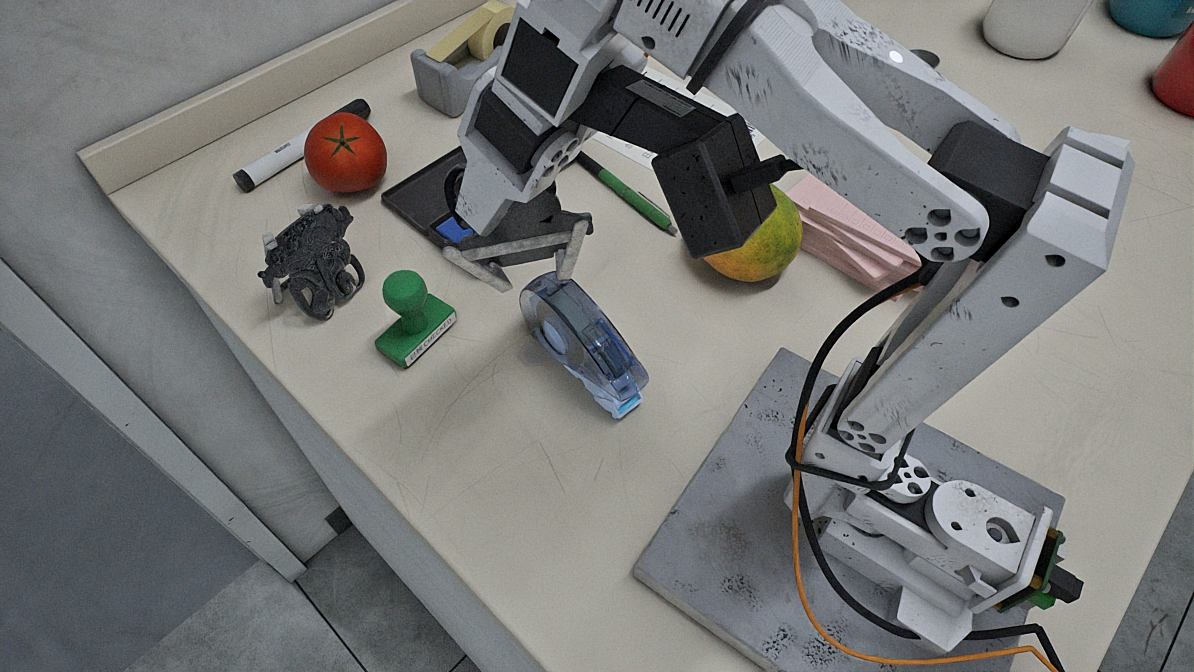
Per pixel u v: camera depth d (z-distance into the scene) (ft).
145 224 1.875
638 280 1.767
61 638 3.717
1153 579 3.919
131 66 1.838
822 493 1.165
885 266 1.694
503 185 1.000
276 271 1.566
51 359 2.099
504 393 1.571
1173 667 3.656
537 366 1.614
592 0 0.728
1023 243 0.652
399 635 3.727
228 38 1.979
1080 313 1.711
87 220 1.982
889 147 0.675
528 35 0.780
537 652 1.255
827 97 0.682
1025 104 2.194
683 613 1.296
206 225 1.874
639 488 1.439
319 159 1.807
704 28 0.676
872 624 1.229
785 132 0.713
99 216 2.000
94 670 3.626
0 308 1.907
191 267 1.787
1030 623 1.289
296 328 1.675
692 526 1.331
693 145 0.812
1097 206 0.646
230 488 3.106
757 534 1.323
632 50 0.955
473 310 1.709
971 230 0.683
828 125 0.678
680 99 0.891
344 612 3.795
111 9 1.733
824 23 0.723
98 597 3.839
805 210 1.763
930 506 1.112
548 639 1.268
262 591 3.859
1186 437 1.514
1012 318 0.715
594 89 0.879
